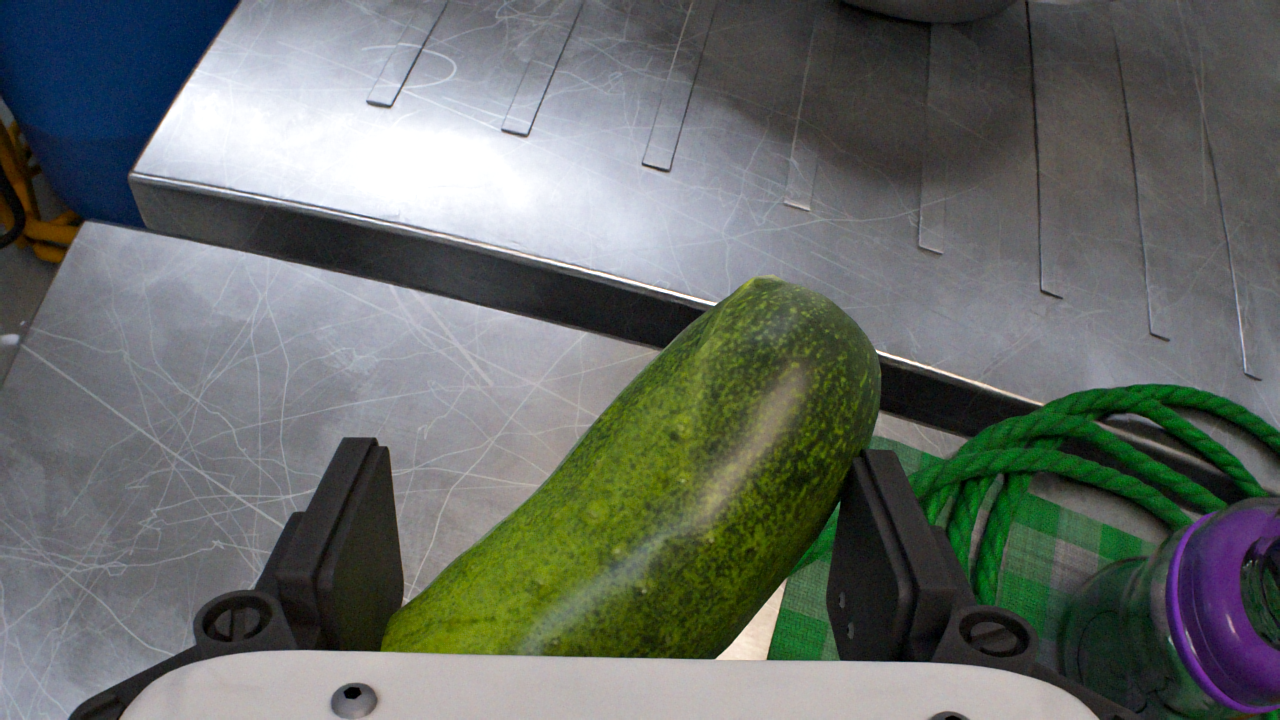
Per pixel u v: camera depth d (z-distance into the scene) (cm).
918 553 13.2
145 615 29.0
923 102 44.0
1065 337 40.8
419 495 32.4
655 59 41.3
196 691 8.3
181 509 30.4
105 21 78.6
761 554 14.8
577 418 34.6
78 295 31.9
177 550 29.9
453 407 33.7
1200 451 40.1
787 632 33.4
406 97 37.9
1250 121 51.1
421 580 31.5
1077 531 37.4
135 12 79.3
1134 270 43.4
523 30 40.4
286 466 31.7
